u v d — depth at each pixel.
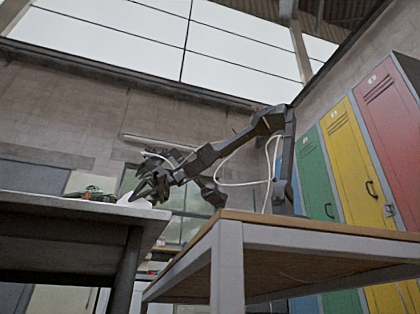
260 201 3.716
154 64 4.743
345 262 0.590
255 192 3.772
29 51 3.780
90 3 5.105
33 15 4.459
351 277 0.707
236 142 0.861
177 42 5.302
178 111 4.144
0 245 0.771
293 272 0.700
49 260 0.935
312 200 1.841
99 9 5.092
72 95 3.688
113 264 0.978
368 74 1.611
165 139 3.566
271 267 0.648
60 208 0.523
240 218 0.376
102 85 3.949
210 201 1.384
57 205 0.521
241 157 4.041
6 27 3.972
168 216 0.579
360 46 2.555
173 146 3.574
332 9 8.039
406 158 1.266
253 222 0.380
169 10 5.833
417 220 1.157
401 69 1.399
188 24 5.583
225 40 5.888
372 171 1.430
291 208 0.697
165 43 5.063
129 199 0.762
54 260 0.934
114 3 5.344
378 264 0.603
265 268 0.660
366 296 1.303
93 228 0.574
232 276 0.329
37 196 0.519
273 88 5.480
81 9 4.927
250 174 3.919
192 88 4.523
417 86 1.332
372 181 1.413
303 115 3.222
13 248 0.798
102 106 3.746
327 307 1.514
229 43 5.873
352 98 1.691
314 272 0.695
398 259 0.429
